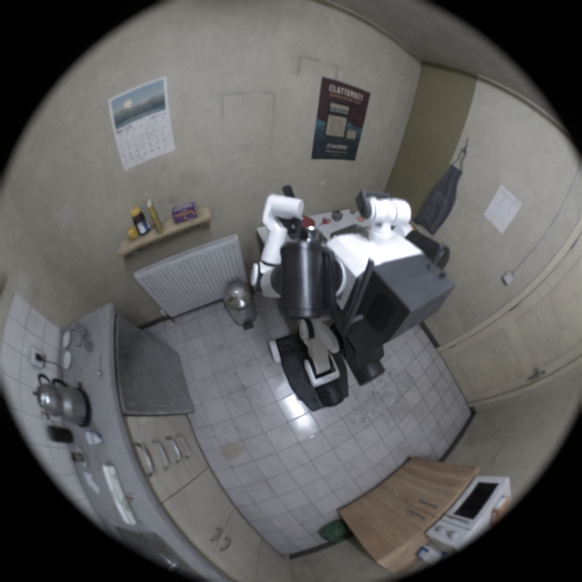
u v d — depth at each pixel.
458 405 1.098
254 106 0.595
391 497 0.480
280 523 0.497
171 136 0.522
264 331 1.567
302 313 0.320
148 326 1.414
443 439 0.898
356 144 1.019
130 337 0.698
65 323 0.464
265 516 0.541
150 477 0.259
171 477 0.365
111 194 0.521
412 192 1.284
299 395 1.120
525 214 0.408
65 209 0.334
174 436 0.645
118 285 0.918
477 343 1.016
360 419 1.140
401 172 1.285
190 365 1.292
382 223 0.369
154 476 0.283
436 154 0.887
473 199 0.784
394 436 1.018
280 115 0.690
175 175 0.694
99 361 0.428
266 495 0.693
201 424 1.009
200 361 1.330
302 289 0.328
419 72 0.467
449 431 0.938
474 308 1.027
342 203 1.478
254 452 0.937
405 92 0.664
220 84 0.422
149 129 0.425
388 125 0.932
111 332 0.542
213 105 0.503
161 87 0.287
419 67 0.420
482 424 0.696
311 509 0.613
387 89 0.644
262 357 1.424
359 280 0.340
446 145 0.763
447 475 0.362
